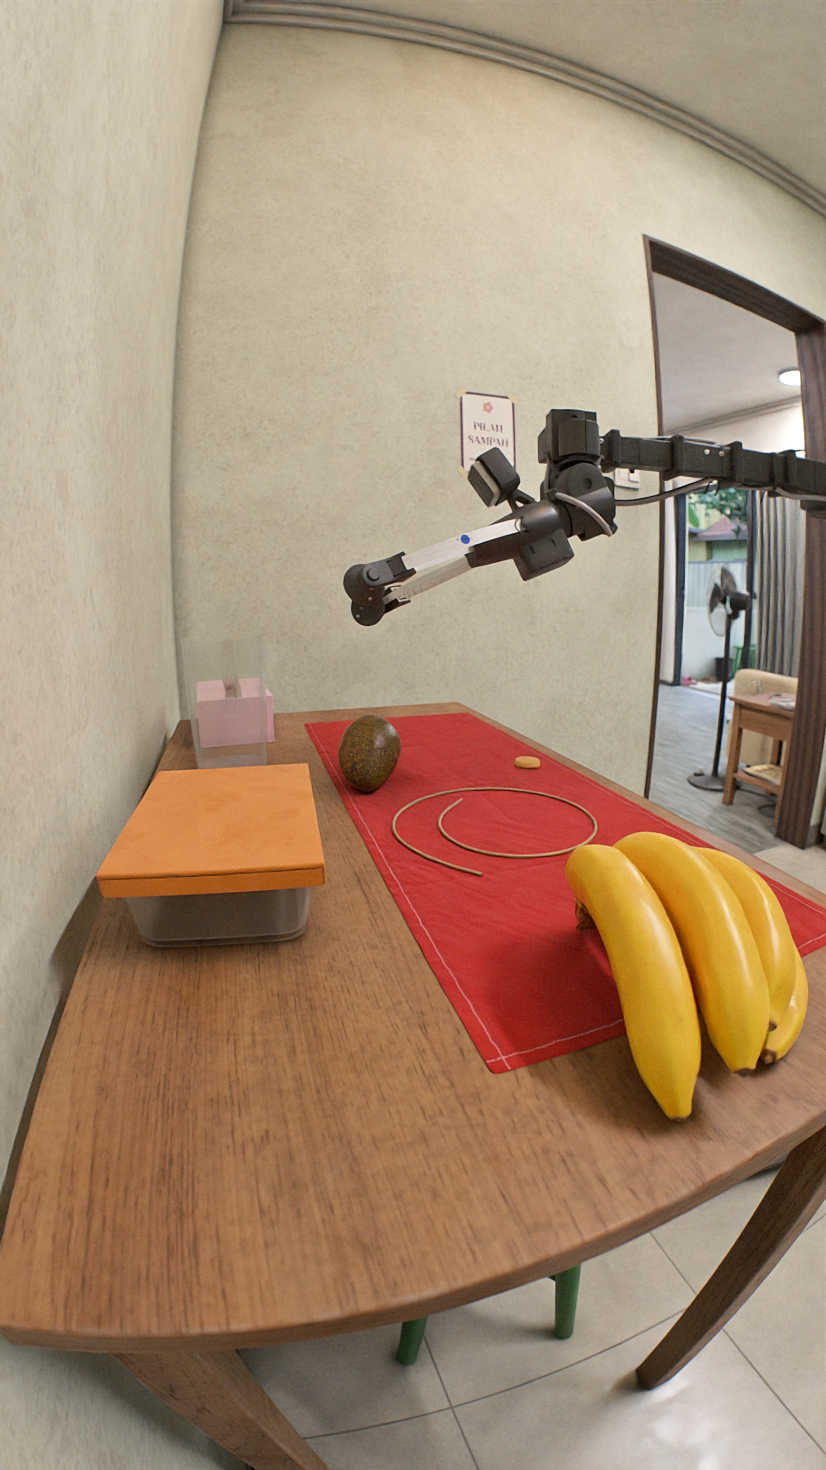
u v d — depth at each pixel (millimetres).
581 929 369
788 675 4424
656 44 916
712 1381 400
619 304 1353
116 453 610
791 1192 316
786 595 4266
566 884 438
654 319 1386
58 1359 146
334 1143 211
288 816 413
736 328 2890
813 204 1452
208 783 483
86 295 405
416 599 1371
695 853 287
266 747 843
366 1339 537
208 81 875
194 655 1249
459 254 1208
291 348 1160
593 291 1324
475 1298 149
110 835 545
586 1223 166
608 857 296
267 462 1206
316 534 1273
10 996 256
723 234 1395
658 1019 220
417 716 1042
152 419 860
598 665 1555
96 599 542
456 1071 255
